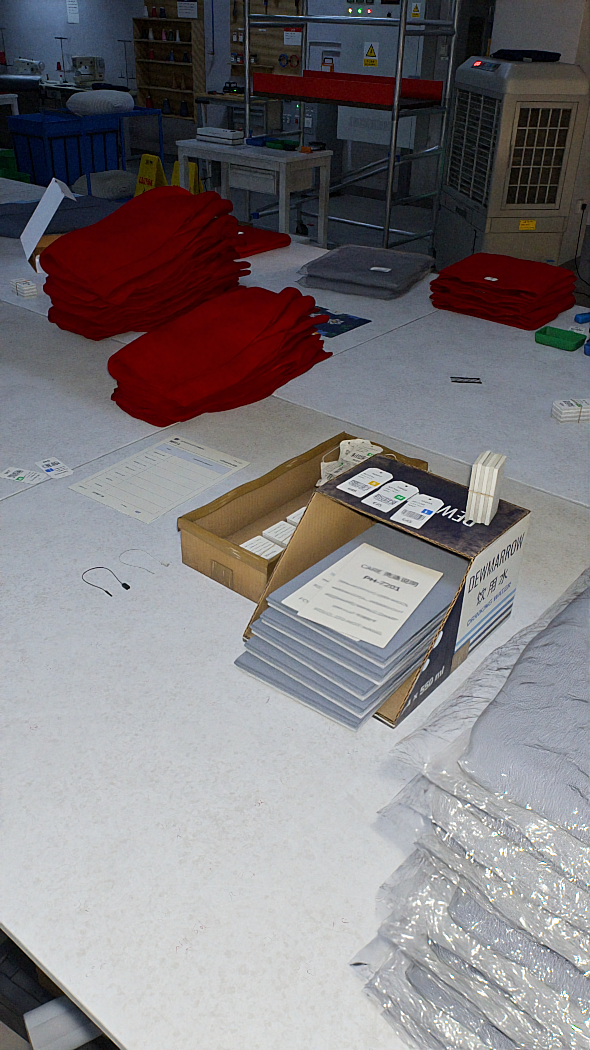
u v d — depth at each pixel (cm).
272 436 182.6
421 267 279.8
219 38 907.8
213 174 628.1
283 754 105.6
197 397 184.0
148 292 229.6
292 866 92.0
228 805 98.7
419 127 786.8
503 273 253.6
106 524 150.5
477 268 257.7
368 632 111.3
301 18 559.0
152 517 152.5
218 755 105.2
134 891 88.9
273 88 598.5
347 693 109.0
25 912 86.6
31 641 122.8
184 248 235.1
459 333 243.2
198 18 912.9
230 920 86.4
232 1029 77.2
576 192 600.3
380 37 768.7
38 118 814.9
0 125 960.5
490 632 125.8
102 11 996.2
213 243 242.5
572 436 186.5
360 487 125.1
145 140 1034.5
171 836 94.9
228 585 134.5
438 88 582.2
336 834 95.7
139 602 131.3
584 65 540.1
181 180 601.9
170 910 87.2
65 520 151.3
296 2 827.5
